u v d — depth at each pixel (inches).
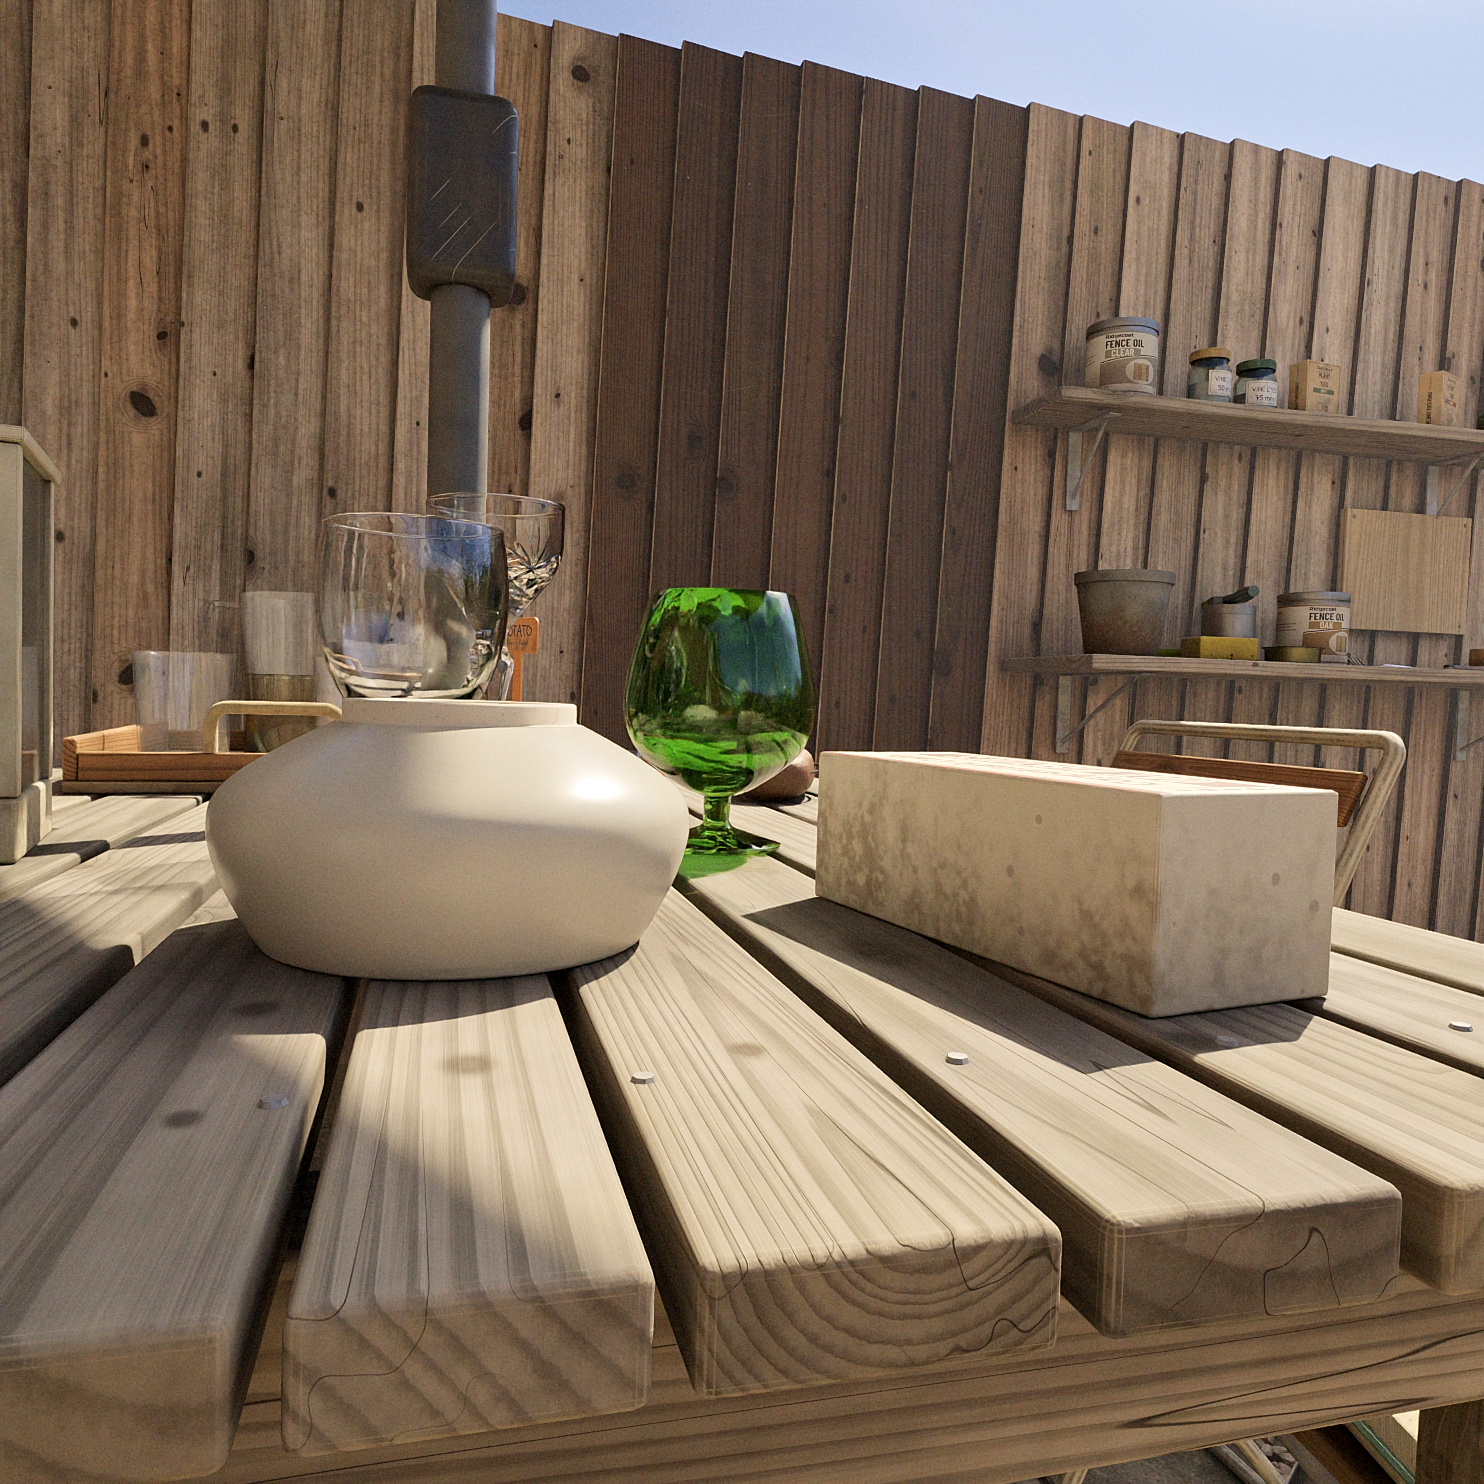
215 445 62.48
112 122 60.29
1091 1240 7.40
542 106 66.19
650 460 68.63
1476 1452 12.45
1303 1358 10.56
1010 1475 9.77
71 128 60.09
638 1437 8.85
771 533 70.46
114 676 61.70
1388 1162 8.43
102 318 60.65
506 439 66.42
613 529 67.94
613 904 13.05
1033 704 75.45
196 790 31.81
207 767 31.88
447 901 11.90
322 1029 10.71
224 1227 6.76
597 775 13.22
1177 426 73.05
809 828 28.05
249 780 12.83
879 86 70.65
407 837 11.72
